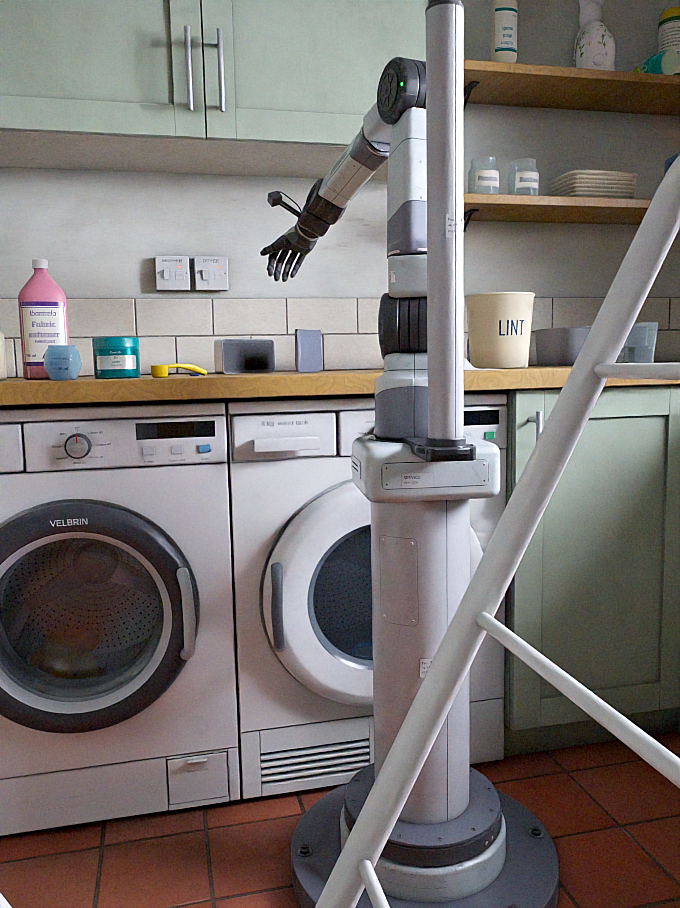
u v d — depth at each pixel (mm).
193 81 1605
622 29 2146
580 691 244
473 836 1217
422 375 1206
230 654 1501
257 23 1630
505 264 2146
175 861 1381
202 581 1471
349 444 1502
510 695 1641
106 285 1904
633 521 1654
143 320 1926
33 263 1508
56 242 1865
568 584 1634
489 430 1569
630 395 1607
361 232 2039
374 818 322
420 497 1158
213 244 1953
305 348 1710
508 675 1640
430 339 1058
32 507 1383
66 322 1538
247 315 1985
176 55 1592
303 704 1549
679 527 1674
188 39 1553
